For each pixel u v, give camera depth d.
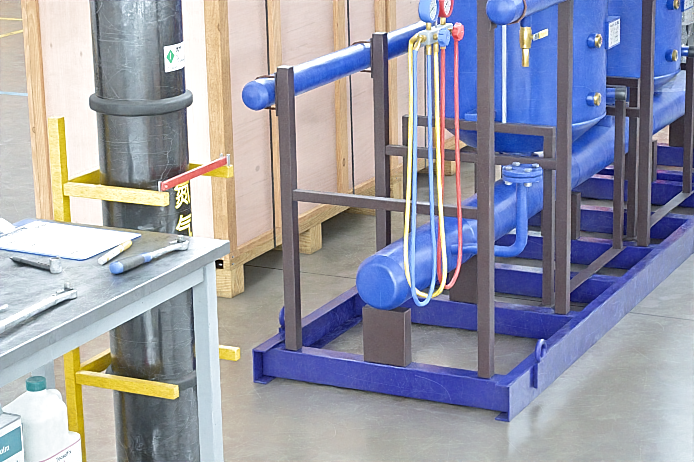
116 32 4.215
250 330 5.877
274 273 6.497
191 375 4.480
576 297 6.055
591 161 6.507
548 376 5.305
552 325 5.667
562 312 5.653
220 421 4.124
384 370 5.239
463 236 5.496
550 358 5.306
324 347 5.697
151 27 4.216
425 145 7.577
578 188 7.421
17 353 3.353
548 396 5.235
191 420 4.517
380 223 5.866
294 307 5.338
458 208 4.827
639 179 6.321
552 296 5.736
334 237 6.946
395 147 5.777
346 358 5.299
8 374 3.390
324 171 6.806
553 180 5.635
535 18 5.643
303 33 6.544
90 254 3.929
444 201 7.444
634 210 6.447
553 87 5.713
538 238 6.538
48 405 4.122
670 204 6.917
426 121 5.767
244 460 4.821
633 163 6.405
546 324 5.676
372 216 7.237
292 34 6.469
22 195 7.700
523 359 5.548
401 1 7.275
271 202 6.452
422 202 5.082
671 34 6.540
